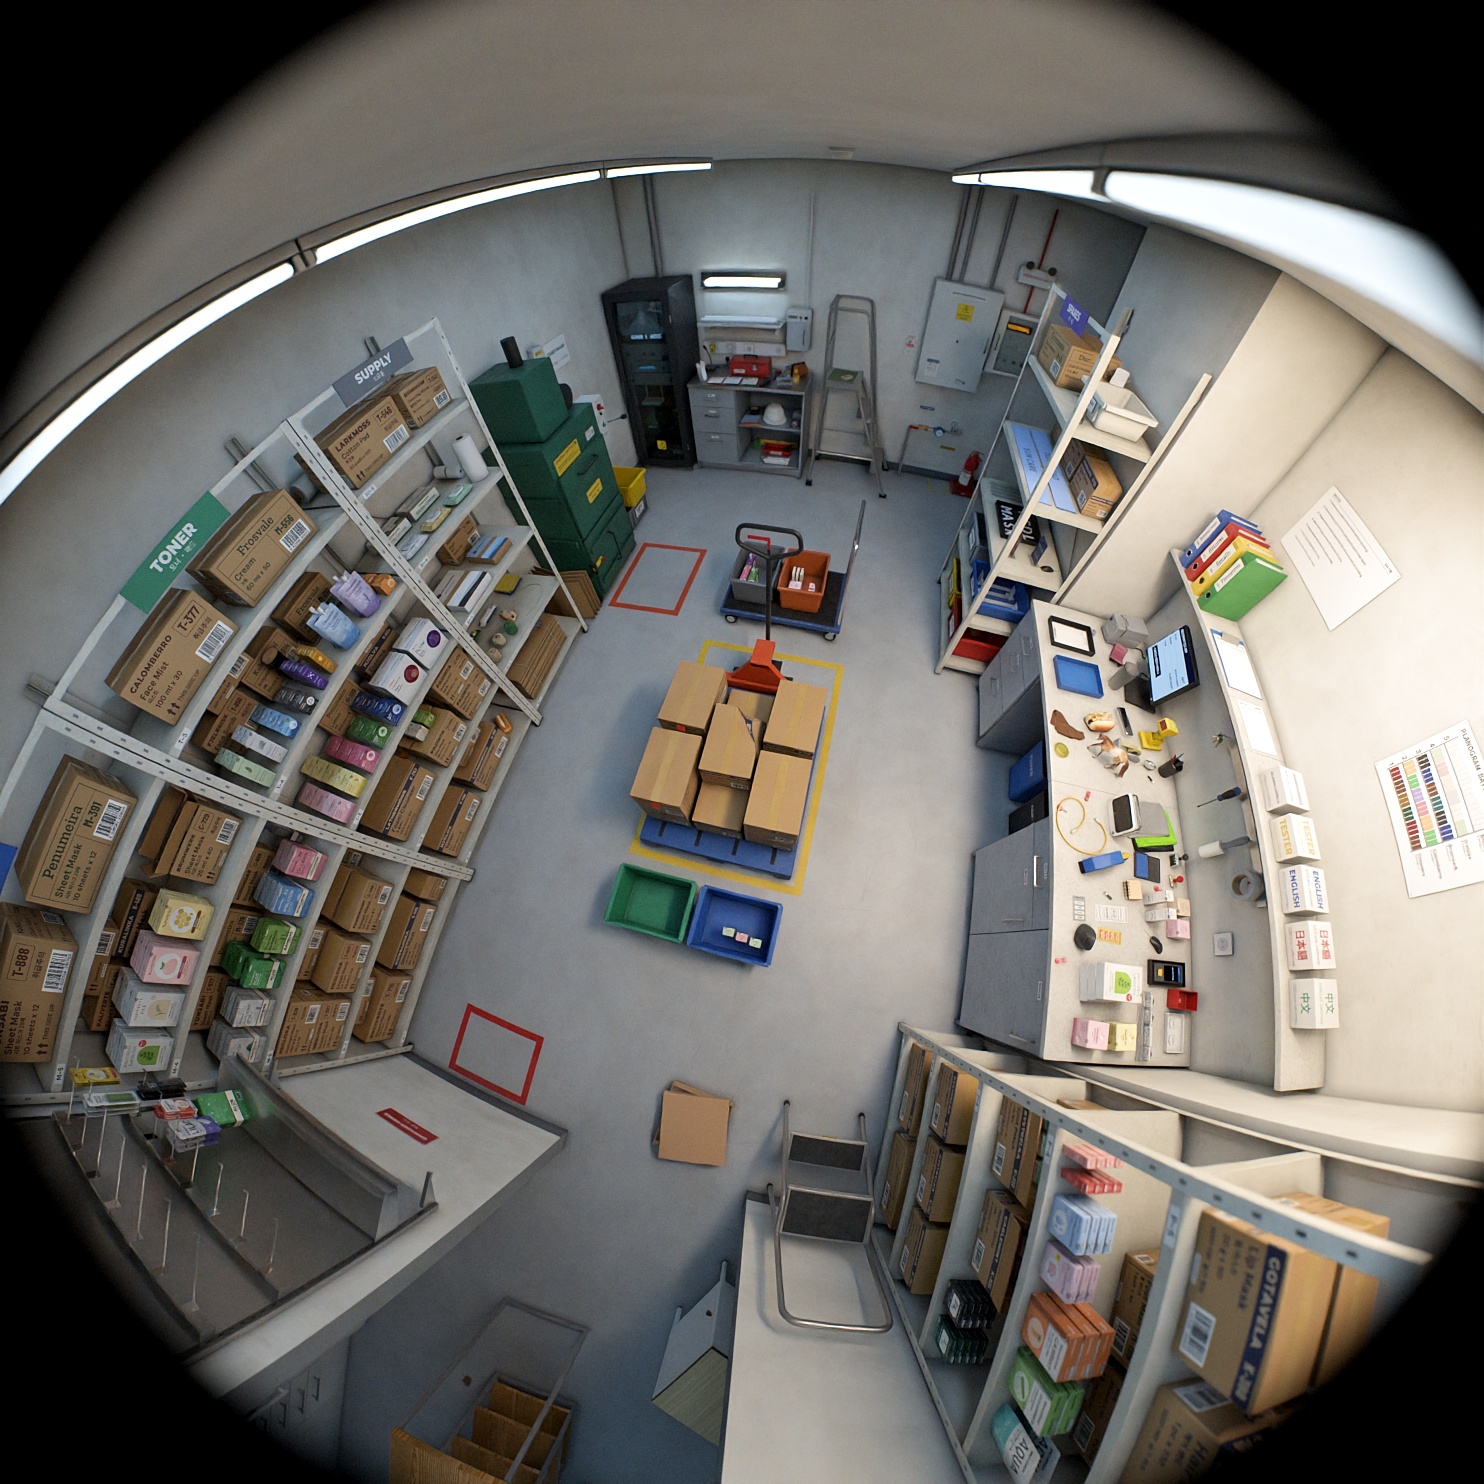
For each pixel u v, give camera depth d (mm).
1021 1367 490
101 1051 595
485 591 2077
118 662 705
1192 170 149
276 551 1039
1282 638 1137
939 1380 675
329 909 1598
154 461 706
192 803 908
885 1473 394
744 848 2338
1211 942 1254
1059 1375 405
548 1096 1893
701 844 2349
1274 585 1152
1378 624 749
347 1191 763
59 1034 405
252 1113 813
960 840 2470
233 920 1196
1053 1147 752
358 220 491
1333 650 918
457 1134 1430
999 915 1886
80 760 621
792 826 1982
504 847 2481
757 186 2102
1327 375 715
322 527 1178
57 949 456
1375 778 744
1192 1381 238
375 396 1325
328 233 454
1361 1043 593
